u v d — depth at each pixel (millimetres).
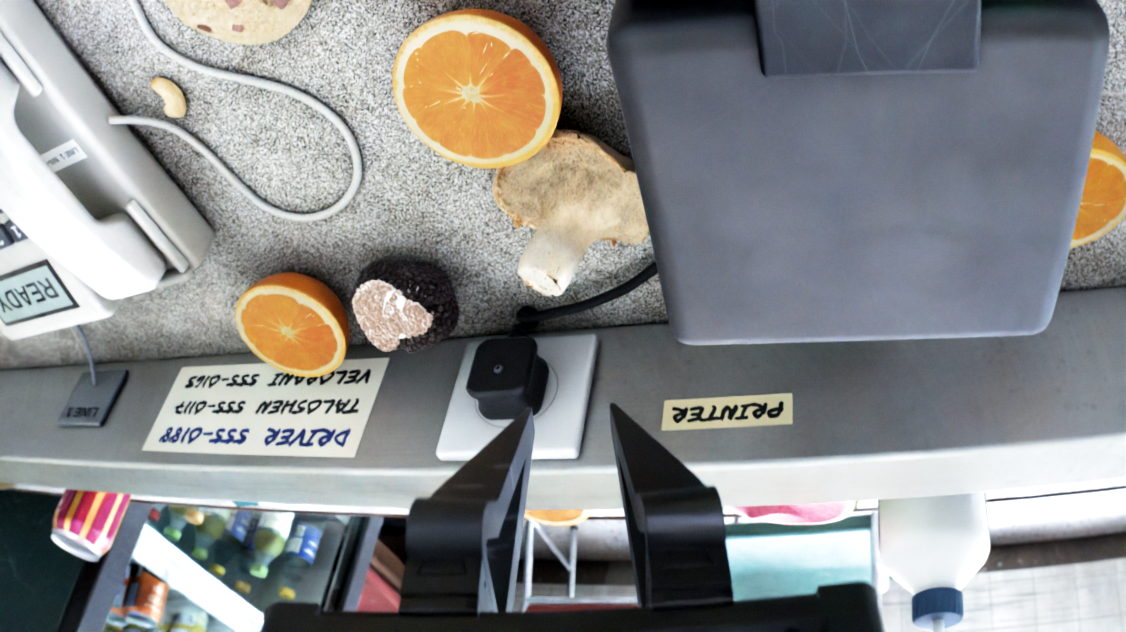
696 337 311
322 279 538
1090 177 327
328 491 535
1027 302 267
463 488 234
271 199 488
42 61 392
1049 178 227
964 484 414
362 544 1792
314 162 460
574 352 505
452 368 540
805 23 205
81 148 427
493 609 220
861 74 216
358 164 451
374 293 481
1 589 1141
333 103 426
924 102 218
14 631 1074
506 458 248
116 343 646
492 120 370
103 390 637
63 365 695
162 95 425
